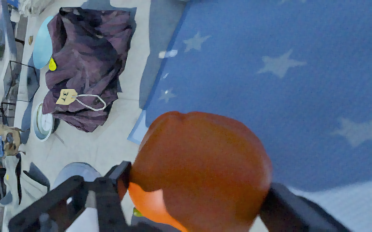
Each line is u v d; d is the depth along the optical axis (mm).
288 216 52
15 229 62
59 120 299
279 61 86
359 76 67
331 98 73
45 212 71
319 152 75
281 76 86
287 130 84
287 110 84
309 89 78
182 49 128
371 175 65
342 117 70
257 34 93
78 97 199
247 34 97
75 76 221
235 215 63
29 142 429
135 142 164
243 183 60
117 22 164
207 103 115
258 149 62
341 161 70
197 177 70
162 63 142
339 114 71
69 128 270
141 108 161
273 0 88
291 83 83
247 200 60
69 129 270
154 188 84
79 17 168
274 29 88
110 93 176
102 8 208
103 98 188
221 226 67
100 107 181
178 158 75
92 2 225
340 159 71
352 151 68
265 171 58
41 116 347
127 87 175
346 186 69
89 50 163
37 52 366
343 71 70
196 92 121
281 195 59
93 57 163
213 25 111
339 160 71
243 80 99
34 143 399
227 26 105
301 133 80
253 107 95
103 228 51
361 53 67
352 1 68
